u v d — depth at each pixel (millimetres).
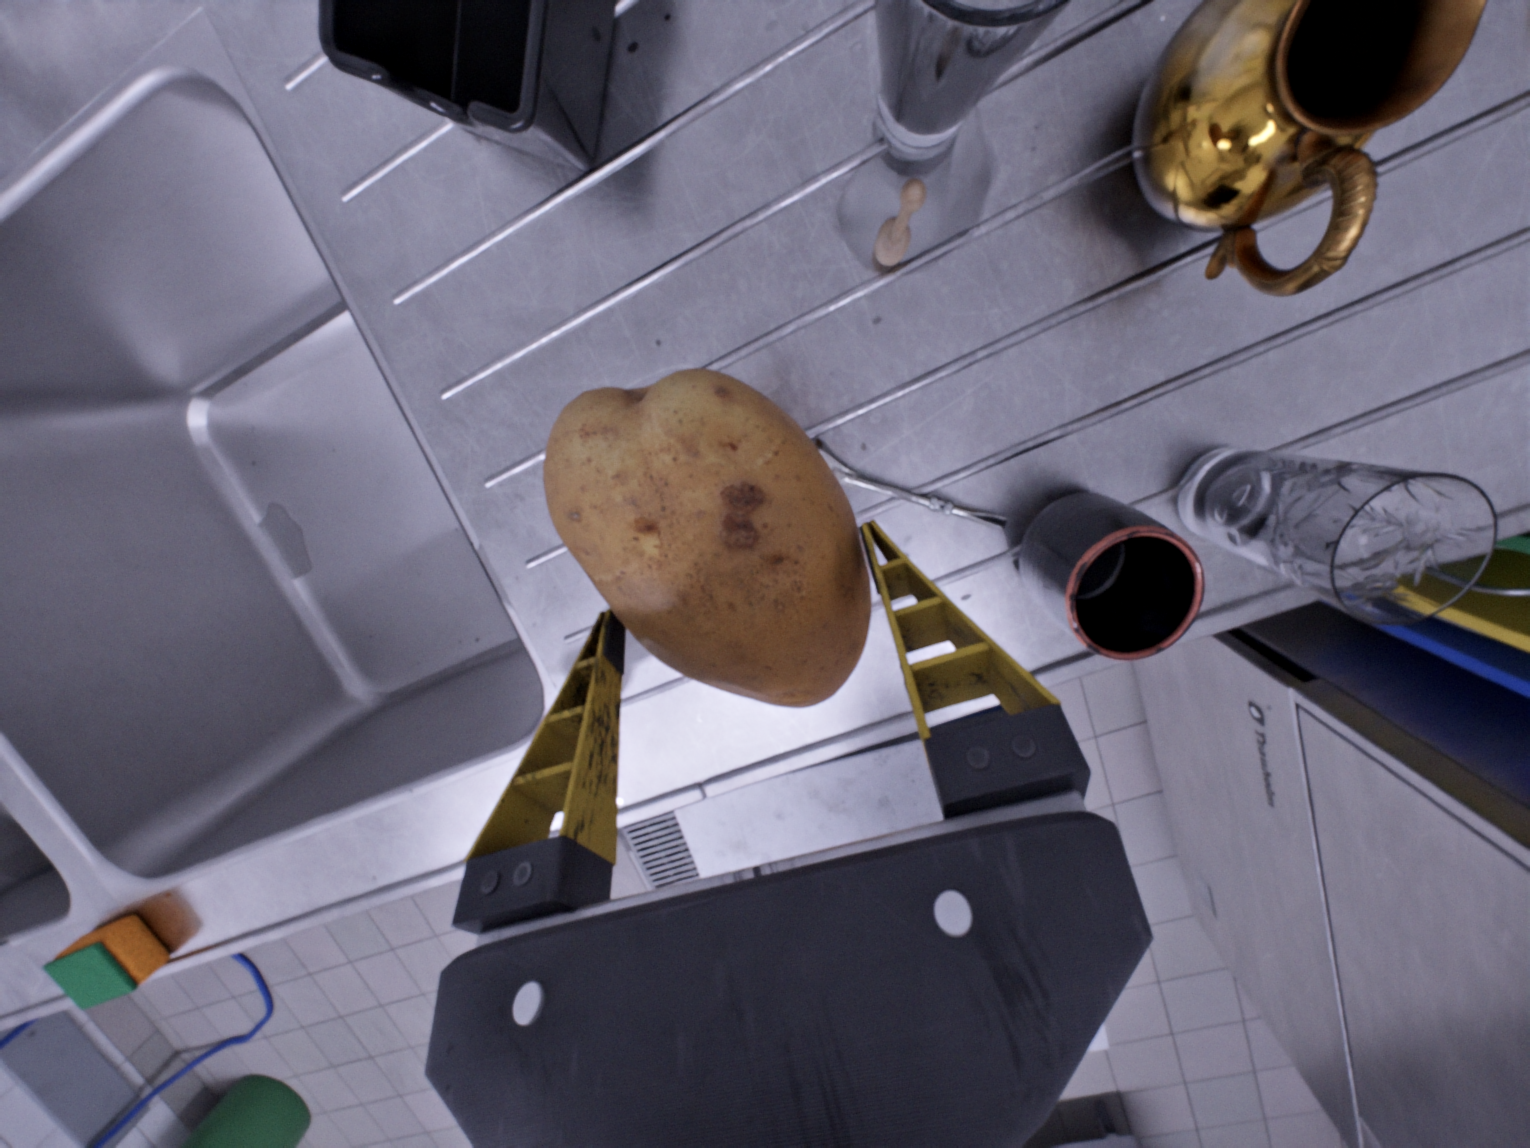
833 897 91
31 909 730
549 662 468
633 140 351
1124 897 83
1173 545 312
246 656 796
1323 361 346
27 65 377
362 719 887
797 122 339
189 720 713
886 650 432
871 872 92
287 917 593
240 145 449
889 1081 76
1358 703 644
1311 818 756
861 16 321
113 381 680
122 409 730
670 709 468
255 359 769
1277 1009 1060
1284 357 348
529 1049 93
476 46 340
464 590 854
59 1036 1957
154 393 749
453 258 381
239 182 483
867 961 85
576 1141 83
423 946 1895
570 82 304
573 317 383
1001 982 79
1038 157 332
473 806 521
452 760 530
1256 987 1125
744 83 334
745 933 92
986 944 82
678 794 486
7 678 584
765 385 385
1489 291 327
